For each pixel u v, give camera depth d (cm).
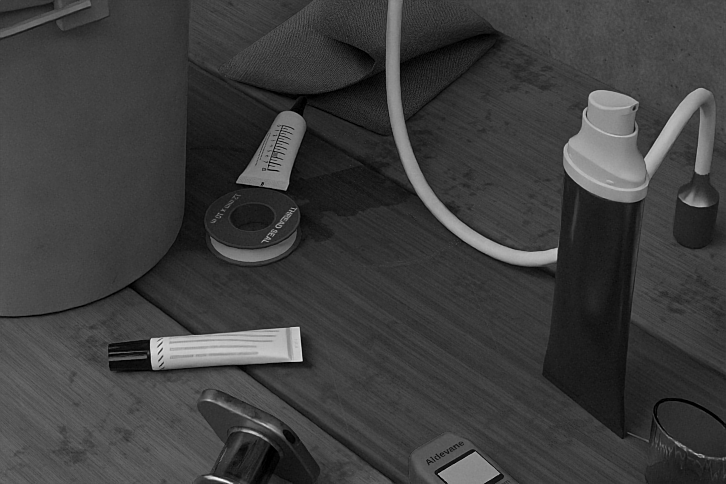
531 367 79.7
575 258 70.7
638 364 79.8
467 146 94.2
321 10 100.0
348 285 84.7
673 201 89.9
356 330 82.0
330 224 88.7
